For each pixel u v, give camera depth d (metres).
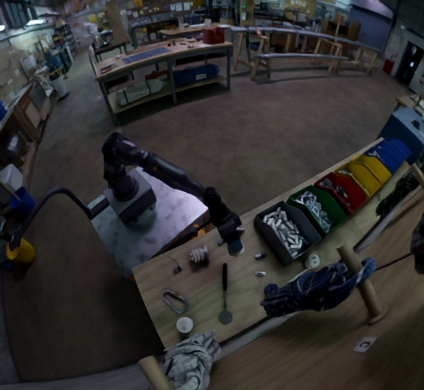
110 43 2.720
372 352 0.094
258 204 1.722
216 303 0.669
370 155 0.960
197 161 2.010
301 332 0.264
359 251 0.652
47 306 1.196
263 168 1.942
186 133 2.264
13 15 1.637
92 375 0.871
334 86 3.213
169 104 2.666
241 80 3.086
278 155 2.040
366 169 0.847
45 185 1.944
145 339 1.142
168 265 0.751
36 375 0.795
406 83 4.922
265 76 3.225
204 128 2.305
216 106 2.581
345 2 6.275
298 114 2.495
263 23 3.687
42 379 0.791
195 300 0.676
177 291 0.695
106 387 0.452
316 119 2.448
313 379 0.115
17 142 1.902
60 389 0.467
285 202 0.891
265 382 0.160
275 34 4.203
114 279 1.382
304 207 0.755
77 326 1.143
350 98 2.966
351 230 0.796
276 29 2.516
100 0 5.910
